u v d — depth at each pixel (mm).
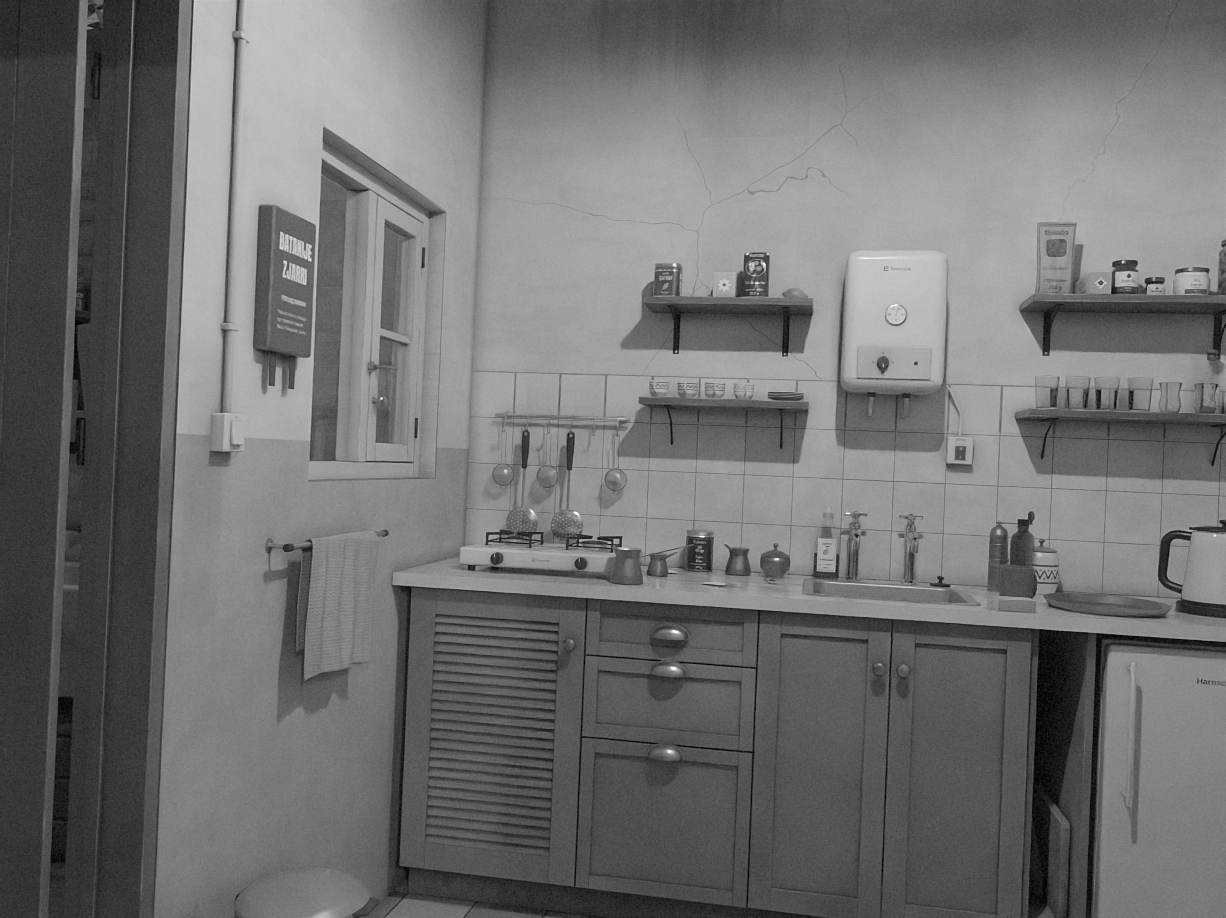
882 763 2609
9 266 1836
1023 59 3113
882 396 3174
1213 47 3018
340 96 2420
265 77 2095
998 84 3126
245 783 2132
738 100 3269
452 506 3284
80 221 3692
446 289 3156
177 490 1860
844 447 3194
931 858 2593
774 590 2786
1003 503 3107
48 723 1803
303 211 2270
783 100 3243
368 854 2755
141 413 1824
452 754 2823
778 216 3241
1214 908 2470
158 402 1818
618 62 3340
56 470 1805
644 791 2728
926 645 2600
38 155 1821
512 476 3336
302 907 1943
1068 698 2709
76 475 3684
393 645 2863
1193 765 2482
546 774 2773
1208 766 2476
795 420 3224
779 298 3043
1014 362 3109
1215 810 2472
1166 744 2493
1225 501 2995
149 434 1821
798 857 2653
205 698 1977
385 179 2782
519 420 3385
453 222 3192
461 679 2818
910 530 3048
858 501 3184
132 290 1830
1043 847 2804
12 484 1826
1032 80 3108
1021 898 2564
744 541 3247
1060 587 3075
